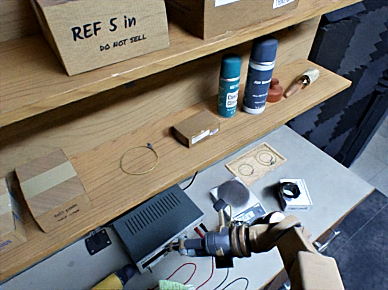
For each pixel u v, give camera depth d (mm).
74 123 617
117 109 664
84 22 332
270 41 636
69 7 314
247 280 792
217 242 479
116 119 680
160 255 805
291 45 934
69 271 814
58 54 356
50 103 337
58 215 512
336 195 1003
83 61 361
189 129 680
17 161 590
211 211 957
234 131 725
